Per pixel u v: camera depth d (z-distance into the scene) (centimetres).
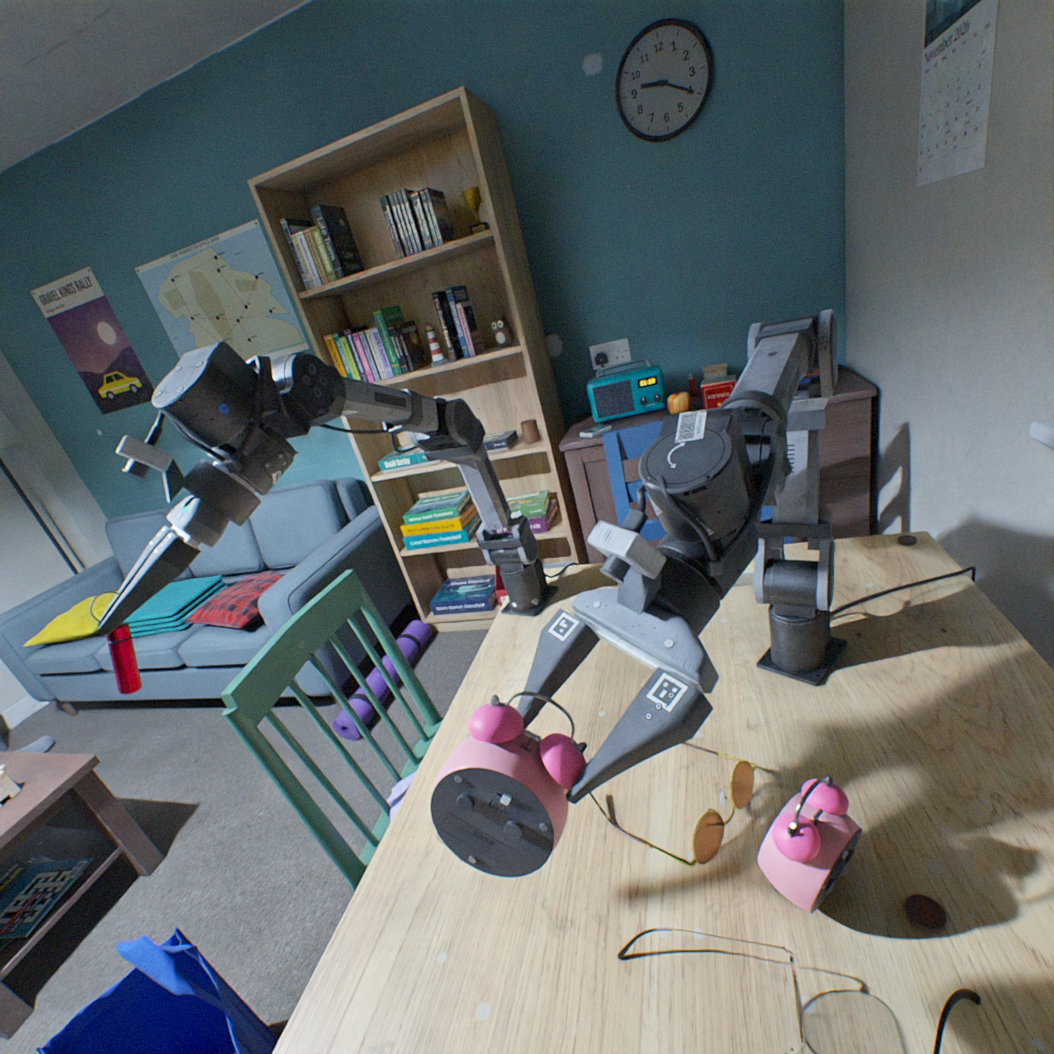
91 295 245.8
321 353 199.3
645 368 182.4
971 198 94.7
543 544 244.6
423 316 210.0
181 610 218.4
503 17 164.5
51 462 289.6
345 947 52.8
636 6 156.0
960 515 113.3
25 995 139.3
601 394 185.0
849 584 84.1
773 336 55.7
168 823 182.7
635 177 175.0
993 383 94.7
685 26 152.8
